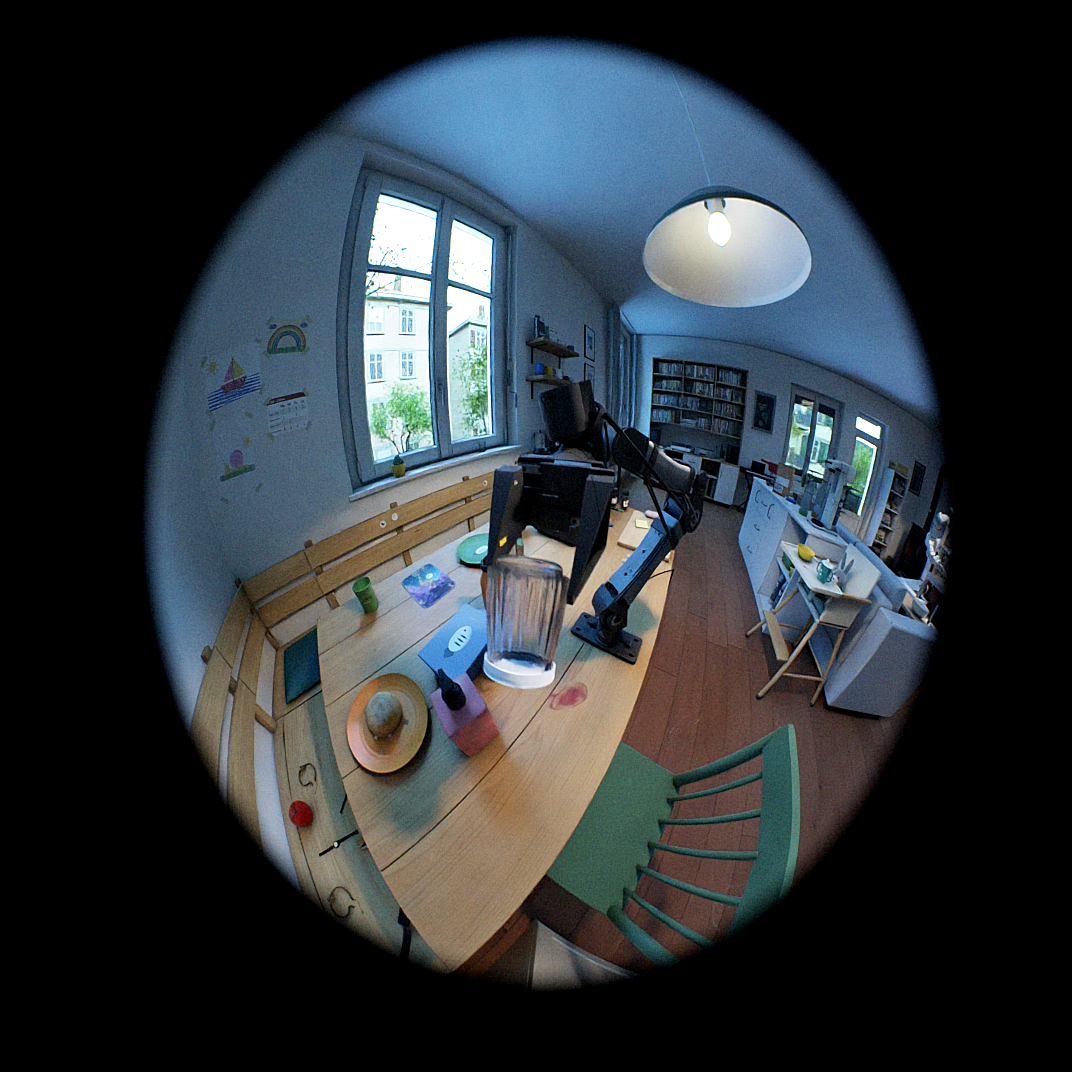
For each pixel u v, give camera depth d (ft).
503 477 0.695
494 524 0.654
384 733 0.772
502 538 0.664
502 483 0.690
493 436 5.480
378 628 1.544
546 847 0.451
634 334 11.993
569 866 0.588
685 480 1.186
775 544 3.840
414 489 3.685
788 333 4.385
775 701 1.976
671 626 4.351
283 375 1.238
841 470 1.741
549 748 0.938
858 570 1.123
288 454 1.603
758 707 2.078
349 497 2.565
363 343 2.334
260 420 1.099
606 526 0.669
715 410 9.884
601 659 1.487
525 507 0.814
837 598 1.263
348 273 1.575
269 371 1.026
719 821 0.383
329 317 1.526
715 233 0.602
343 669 1.082
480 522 5.341
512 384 5.337
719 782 1.380
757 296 0.823
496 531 0.645
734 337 7.589
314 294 1.167
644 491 12.748
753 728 1.815
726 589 5.063
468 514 4.769
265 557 1.395
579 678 1.361
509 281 4.180
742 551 6.553
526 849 0.439
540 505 0.810
